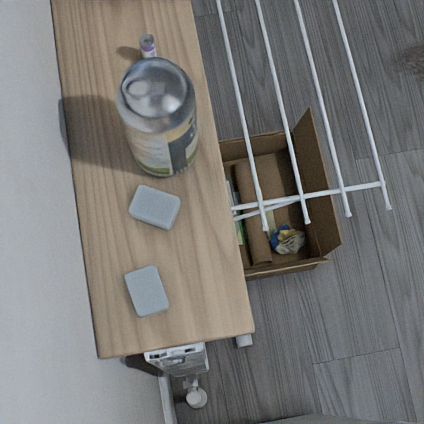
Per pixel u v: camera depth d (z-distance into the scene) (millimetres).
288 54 1693
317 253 1473
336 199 1600
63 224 618
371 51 1694
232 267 690
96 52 750
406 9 1723
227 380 1500
